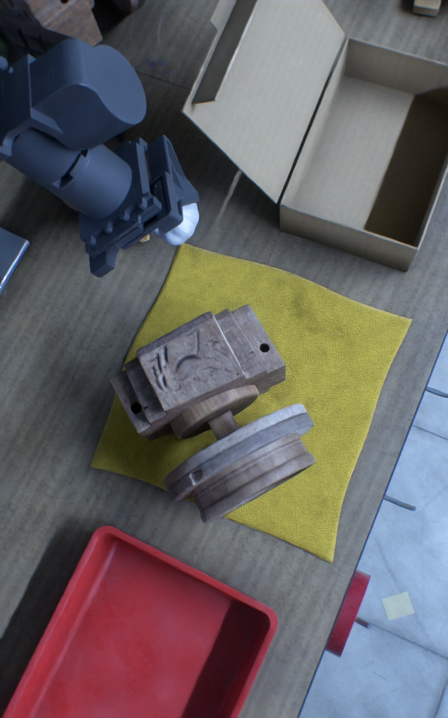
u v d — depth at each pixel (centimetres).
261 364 60.7
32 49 68.2
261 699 67.0
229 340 61.4
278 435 58.1
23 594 71.2
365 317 74.0
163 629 68.9
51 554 71.8
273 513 70.5
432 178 76.5
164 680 67.9
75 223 79.6
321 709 148.6
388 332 73.4
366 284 74.9
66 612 66.6
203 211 78.4
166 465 72.5
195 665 67.9
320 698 149.1
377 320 73.8
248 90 65.1
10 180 81.5
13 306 78.1
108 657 68.8
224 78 58.7
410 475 157.3
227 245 77.3
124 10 82.9
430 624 150.2
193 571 65.3
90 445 73.9
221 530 70.7
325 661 150.5
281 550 69.8
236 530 70.6
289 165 71.0
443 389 160.7
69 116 47.7
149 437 66.7
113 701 67.9
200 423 63.4
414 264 74.9
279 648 67.8
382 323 73.6
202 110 61.5
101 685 68.3
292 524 70.1
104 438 73.7
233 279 76.2
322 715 148.3
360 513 69.8
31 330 77.3
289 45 68.1
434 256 74.8
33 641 70.1
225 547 70.3
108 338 76.2
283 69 68.1
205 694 67.3
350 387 72.5
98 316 76.9
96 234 58.3
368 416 71.7
